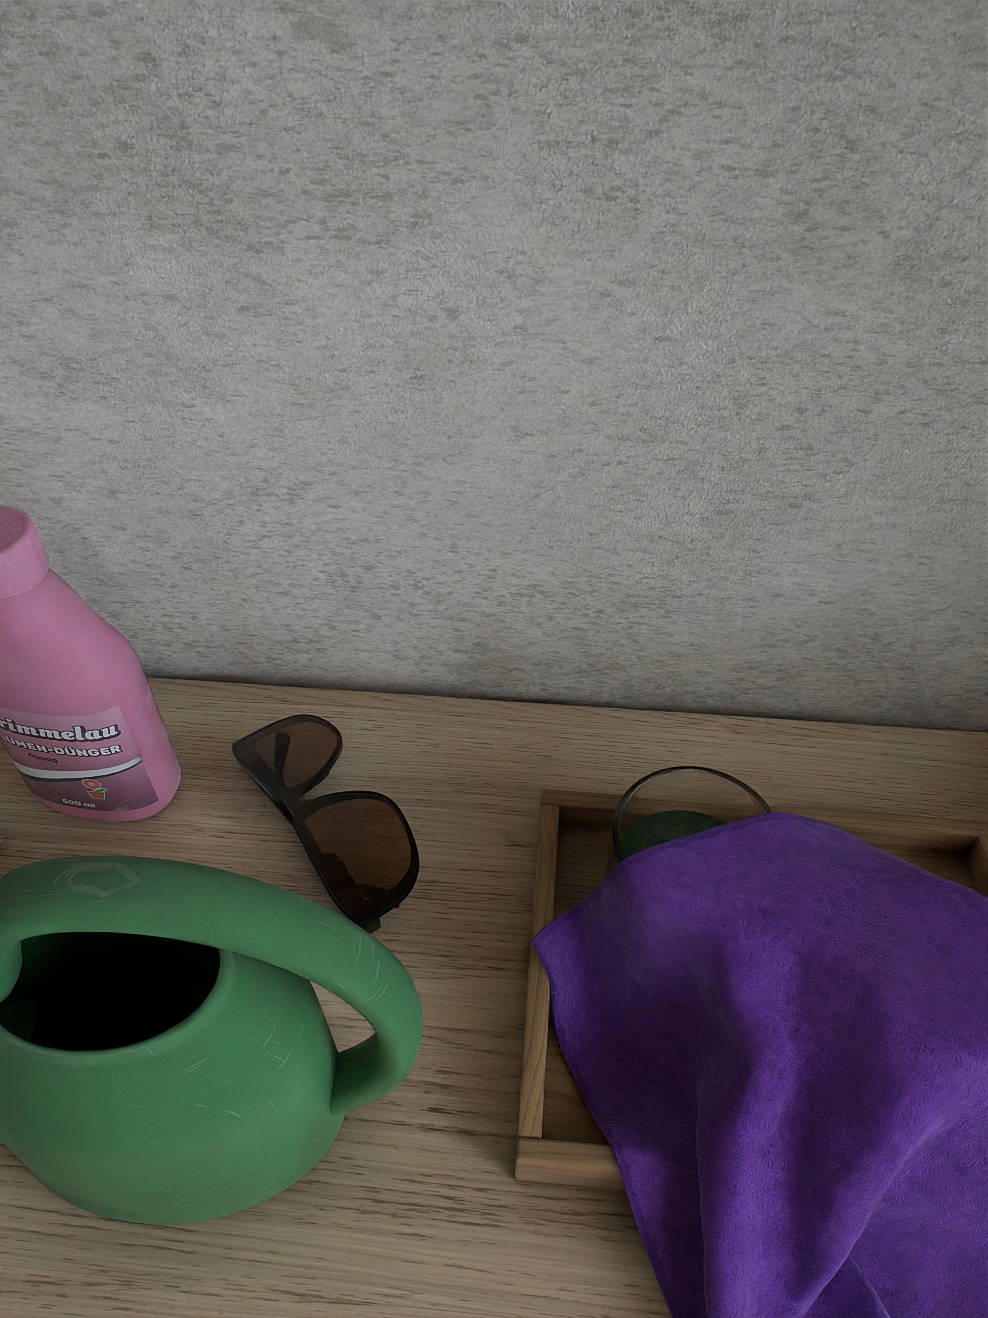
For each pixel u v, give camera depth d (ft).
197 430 1.800
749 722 2.154
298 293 1.591
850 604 1.966
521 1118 1.526
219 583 2.075
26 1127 1.290
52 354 1.711
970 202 1.404
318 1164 1.579
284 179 1.463
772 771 2.070
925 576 1.899
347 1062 1.517
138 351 1.693
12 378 1.754
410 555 1.973
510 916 1.857
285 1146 1.448
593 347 1.614
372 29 1.312
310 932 1.186
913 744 2.114
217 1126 1.309
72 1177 1.380
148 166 1.466
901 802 2.019
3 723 1.794
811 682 2.136
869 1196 1.372
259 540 1.979
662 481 1.793
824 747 2.110
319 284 1.577
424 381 1.687
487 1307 1.452
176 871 1.150
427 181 1.447
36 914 1.122
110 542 2.018
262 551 1.999
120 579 2.092
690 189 1.424
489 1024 1.724
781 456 1.733
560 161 1.411
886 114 1.332
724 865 1.543
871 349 1.576
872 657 2.066
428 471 1.821
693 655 2.108
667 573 1.949
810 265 1.487
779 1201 1.425
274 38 1.330
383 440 1.781
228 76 1.368
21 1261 1.492
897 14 1.250
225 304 1.616
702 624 2.040
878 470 1.736
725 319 1.560
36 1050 1.224
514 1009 1.741
